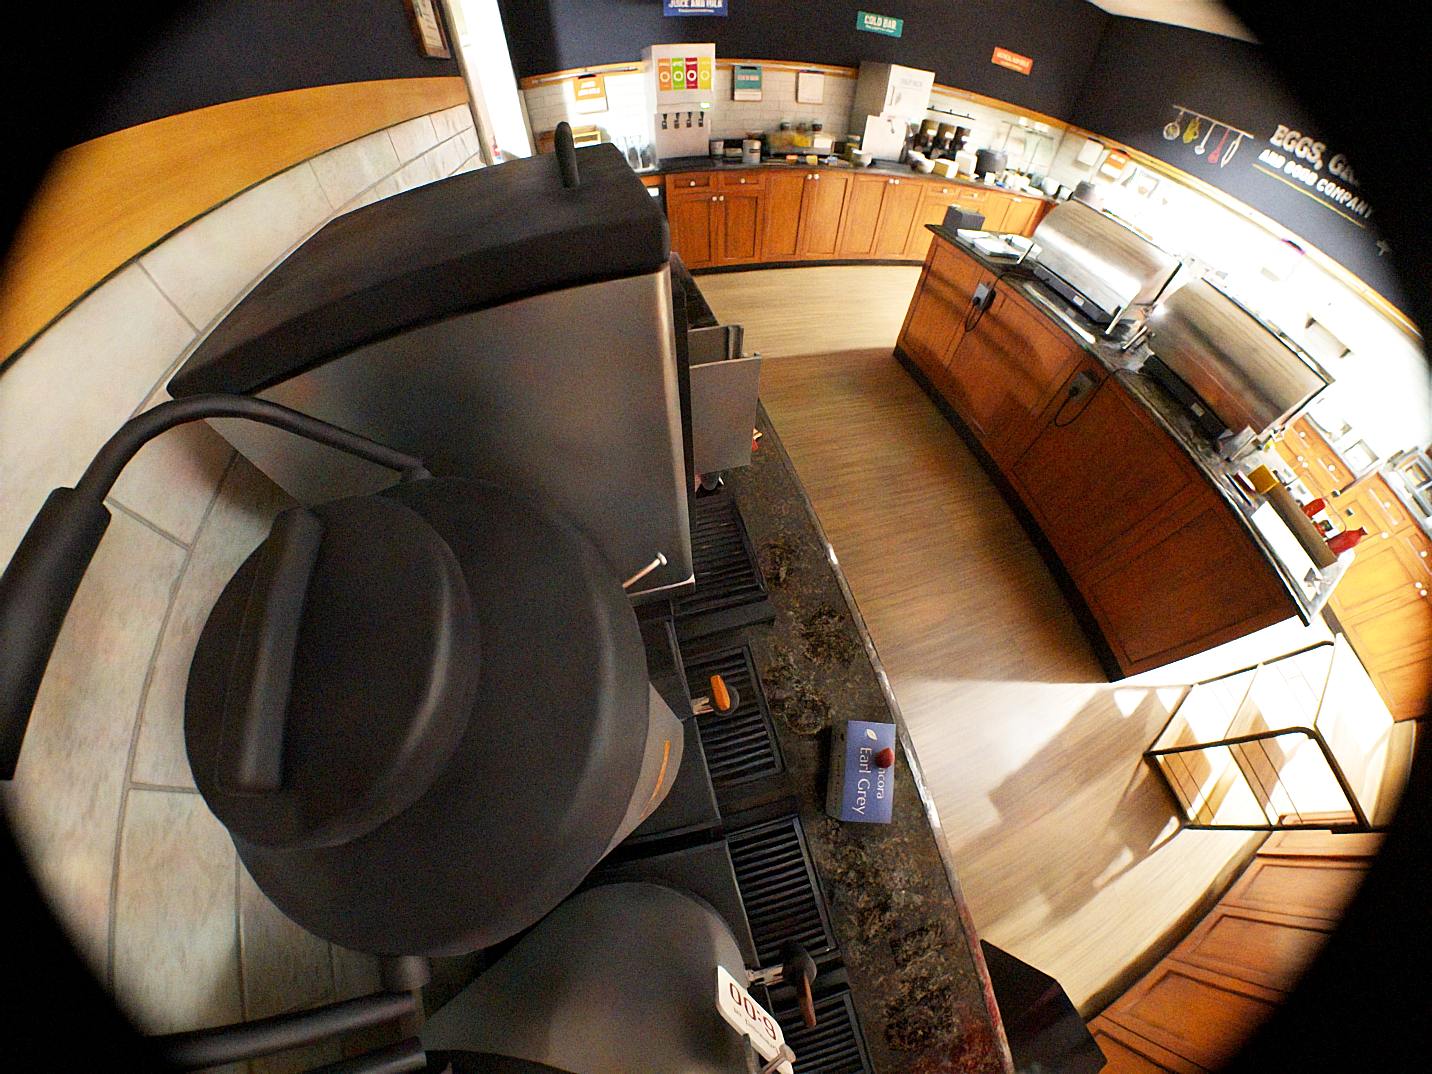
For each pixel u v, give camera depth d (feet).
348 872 0.283
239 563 0.707
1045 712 4.340
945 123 7.894
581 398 0.691
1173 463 3.201
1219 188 4.958
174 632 0.505
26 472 0.251
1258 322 2.400
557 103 6.816
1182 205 6.051
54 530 0.174
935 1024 1.075
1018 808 3.773
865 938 1.331
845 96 7.633
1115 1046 1.659
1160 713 4.077
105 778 0.298
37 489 0.269
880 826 1.594
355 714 0.276
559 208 0.512
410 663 0.303
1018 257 5.133
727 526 2.395
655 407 0.753
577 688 0.407
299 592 0.316
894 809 1.629
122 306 0.400
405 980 0.258
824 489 6.291
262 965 0.407
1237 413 2.582
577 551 0.505
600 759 0.382
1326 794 2.711
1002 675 4.657
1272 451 2.922
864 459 6.607
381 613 0.325
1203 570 3.005
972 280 5.412
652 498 0.996
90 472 0.221
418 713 0.284
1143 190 6.874
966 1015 1.074
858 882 1.469
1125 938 2.672
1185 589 3.245
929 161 8.162
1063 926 2.939
